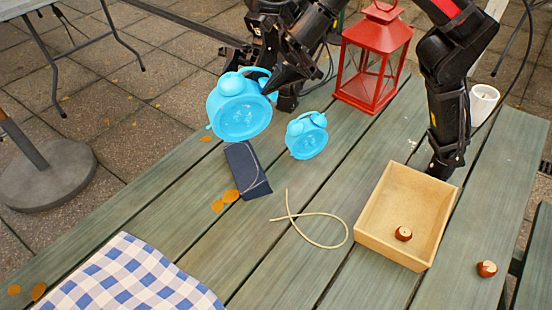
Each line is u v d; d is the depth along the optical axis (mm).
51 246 1058
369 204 729
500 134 951
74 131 2054
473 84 2334
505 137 943
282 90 938
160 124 2089
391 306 643
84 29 2910
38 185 1690
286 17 480
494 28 514
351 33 899
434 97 633
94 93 2305
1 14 1519
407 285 670
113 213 1138
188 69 2487
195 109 2182
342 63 979
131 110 2181
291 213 785
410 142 934
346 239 735
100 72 2473
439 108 649
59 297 654
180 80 2396
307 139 848
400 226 730
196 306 645
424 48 589
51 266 1014
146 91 2315
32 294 955
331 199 810
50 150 1852
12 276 993
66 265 1015
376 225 754
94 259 706
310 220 772
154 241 739
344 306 644
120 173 1829
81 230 1095
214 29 2885
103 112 2171
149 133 2036
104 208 1152
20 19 3049
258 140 944
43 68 2515
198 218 777
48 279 987
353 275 685
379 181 769
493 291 659
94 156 1880
